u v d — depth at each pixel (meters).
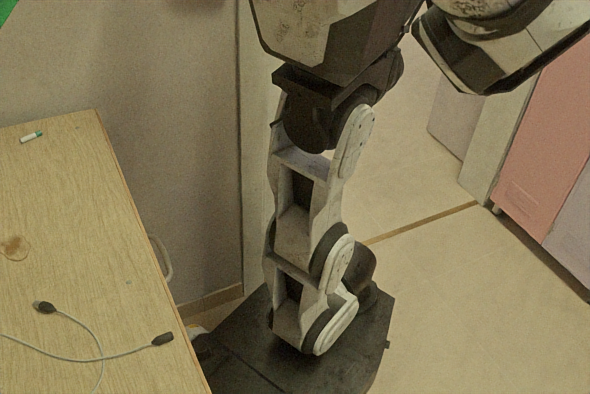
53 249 0.789
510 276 1.997
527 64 0.430
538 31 0.322
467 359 1.713
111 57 1.069
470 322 1.825
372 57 0.800
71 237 0.810
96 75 1.077
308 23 0.718
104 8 0.999
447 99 2.477
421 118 2.780
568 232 1.872
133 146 1.233
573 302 1.922
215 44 1.168
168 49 1.120
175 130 1.263
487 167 2.193
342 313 1.416
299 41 0.753
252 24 1.167
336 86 0.856
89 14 0.992
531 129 1.902
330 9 0.663
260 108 1.333
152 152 1.271
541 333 1.809
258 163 1.455
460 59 0.353
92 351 0.668
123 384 0.638
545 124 1.839
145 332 0.695
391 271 1.973
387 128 2.685
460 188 2.369
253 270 1.764
